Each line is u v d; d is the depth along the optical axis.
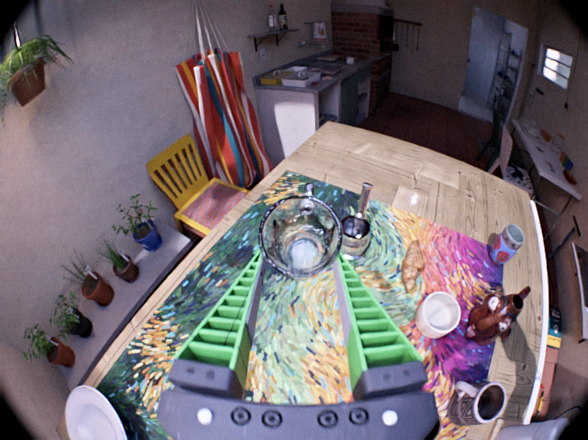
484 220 0.666
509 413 0.248
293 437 0.058
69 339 0.818
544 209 1.713
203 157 1.632
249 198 0.820
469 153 2.509
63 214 0.820
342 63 2.276
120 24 0.675
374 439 0.055
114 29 0.664
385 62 2.909
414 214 0.713
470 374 0.364
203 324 0.117
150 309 0.552
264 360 0.464
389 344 0.114
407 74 3.598
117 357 0.443
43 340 0.545
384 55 2.657
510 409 0.255
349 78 2.076
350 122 2.532
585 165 0.912
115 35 0.691
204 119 1.398
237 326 0.122
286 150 2.184
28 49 0.208
